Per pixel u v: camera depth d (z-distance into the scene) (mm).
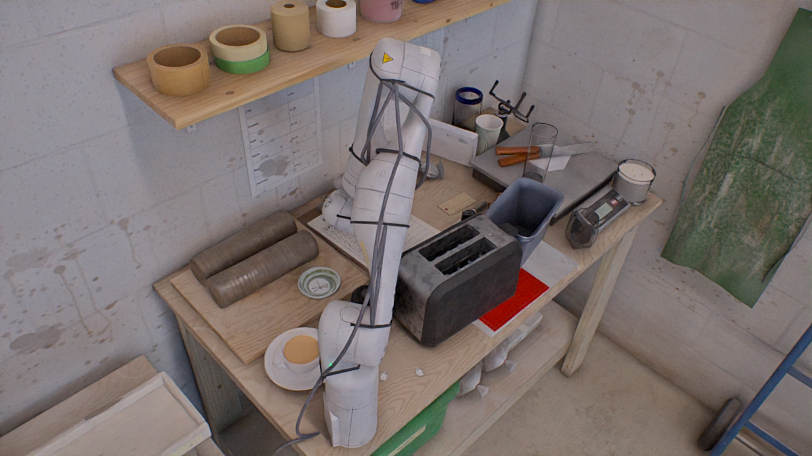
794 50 1457
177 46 1059
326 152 1604
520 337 2094
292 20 1124
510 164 1715
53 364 1328
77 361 1372
